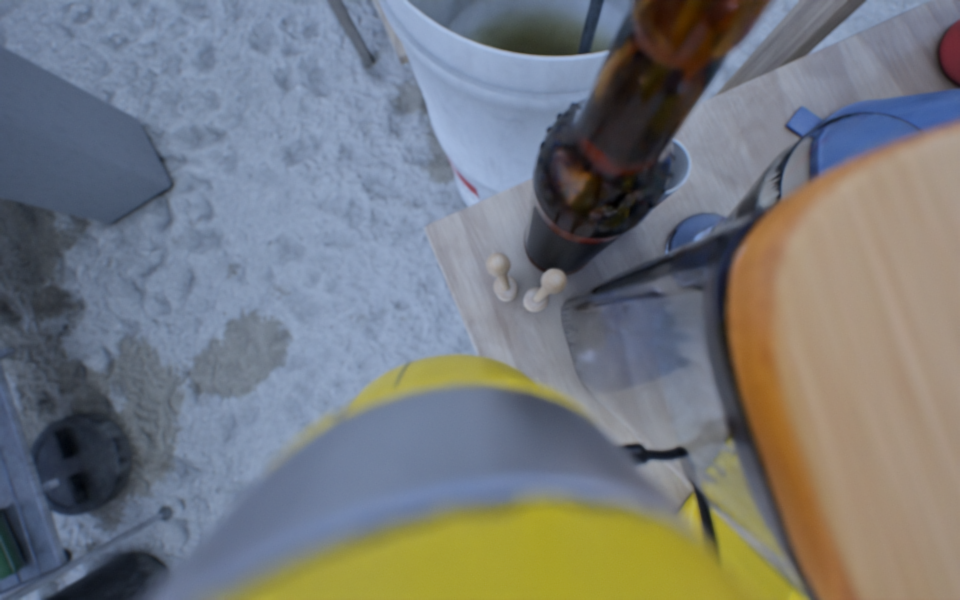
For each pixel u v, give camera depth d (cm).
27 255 107.3
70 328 105.5
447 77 29.9
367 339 100.1
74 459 99.6
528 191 22.4
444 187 100.7
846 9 23.6
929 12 21.4
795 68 21.7
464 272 22.4
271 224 103.2
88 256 106.1
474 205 22.6
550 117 32.0
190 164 105.5
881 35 21.5
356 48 96.3
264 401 101.1
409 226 100.8
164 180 101.9
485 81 28.7
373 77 103.3
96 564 101.9
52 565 78.8
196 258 104.1
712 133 21.9
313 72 104.5
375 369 99.6
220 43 106.6
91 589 87.3
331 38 104.6
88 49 109.0
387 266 100.7
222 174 104.8
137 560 97.9
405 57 65.9
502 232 22.4
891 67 21.4
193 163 105.4
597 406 21.6
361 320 100.5
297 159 103.6
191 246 104.4
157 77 107.3
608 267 21.9
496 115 33.2
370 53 103.3
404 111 102.4
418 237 100.5
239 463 100.8
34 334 106.1
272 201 103.5
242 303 102.7
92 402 104.0
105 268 105.6
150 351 103.7
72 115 84.5
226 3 107.0
